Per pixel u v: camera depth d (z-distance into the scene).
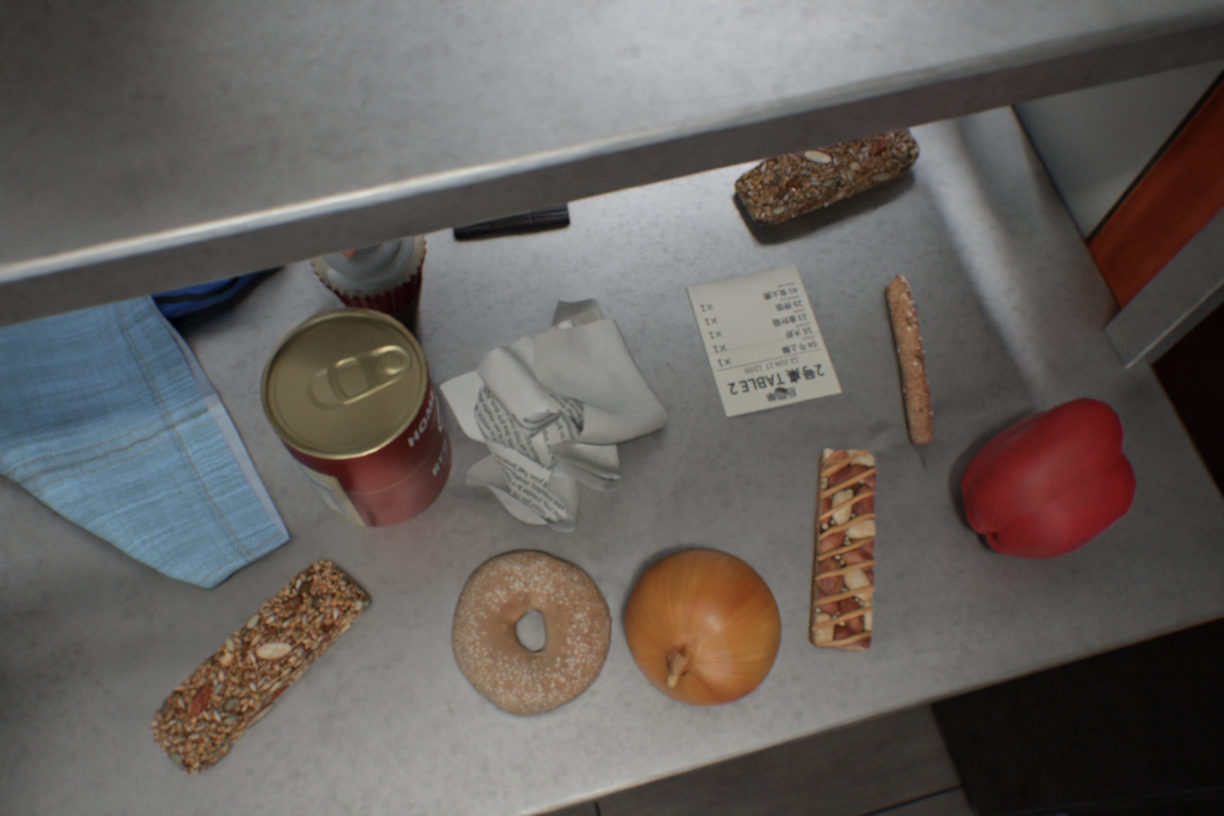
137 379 0.625
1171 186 0.640
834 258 0.674
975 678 0.567
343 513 0.582
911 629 0.577
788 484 0.610
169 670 0.561
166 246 0.271
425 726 0.552
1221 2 0.308
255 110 0.286
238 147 0.281
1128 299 0.799
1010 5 0.306
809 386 0.635
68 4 0.301
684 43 0.298
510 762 0.545
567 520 0.577
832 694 0.562
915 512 0.605
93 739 0.546
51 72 0.290
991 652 0.573
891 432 0.625
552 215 0.676
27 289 0.271
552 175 0.288
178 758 0.527
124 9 0.300
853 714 0.558
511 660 0.541
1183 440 0.626
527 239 0.675
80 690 0.556
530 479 0.582
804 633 0.575
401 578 0.584
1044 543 0.546
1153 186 0.633
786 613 0.579
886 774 1.475
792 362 0.641
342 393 0.510
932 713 1.510
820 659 0.569
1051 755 1.145
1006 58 0.299
